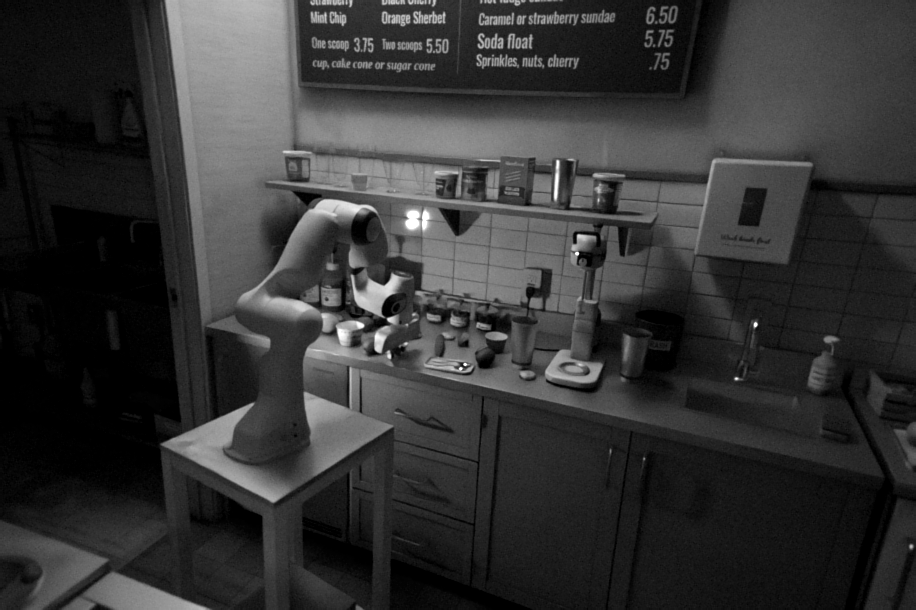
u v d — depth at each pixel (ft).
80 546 8.220
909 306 6.542
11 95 10.868
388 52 7.842
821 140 6.442
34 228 11.343
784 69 6.398
